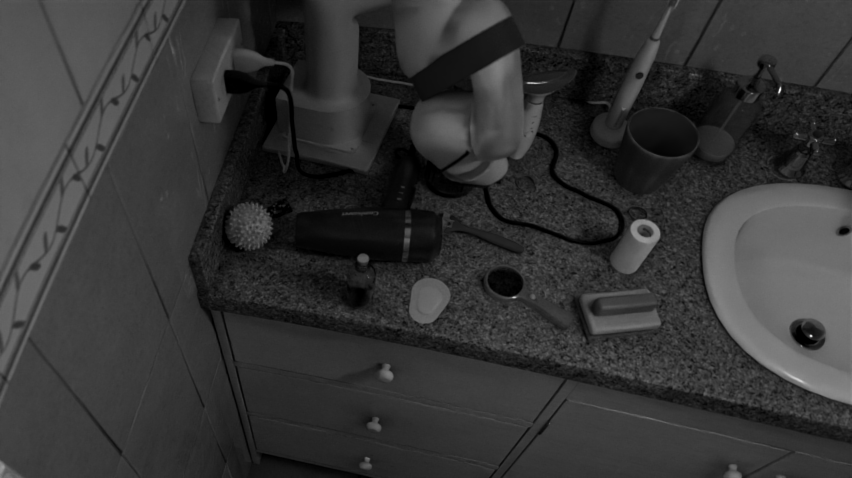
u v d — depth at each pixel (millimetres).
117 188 646
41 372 594
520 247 900
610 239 883
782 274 944
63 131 521
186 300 941
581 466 1169
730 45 817
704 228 863
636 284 860
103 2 520
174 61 697
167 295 861
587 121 965
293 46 1066
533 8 879
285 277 962
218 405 1267
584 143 952
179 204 821
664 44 855
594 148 946
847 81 795
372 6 807
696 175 899
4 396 544
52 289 576
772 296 943
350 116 958
